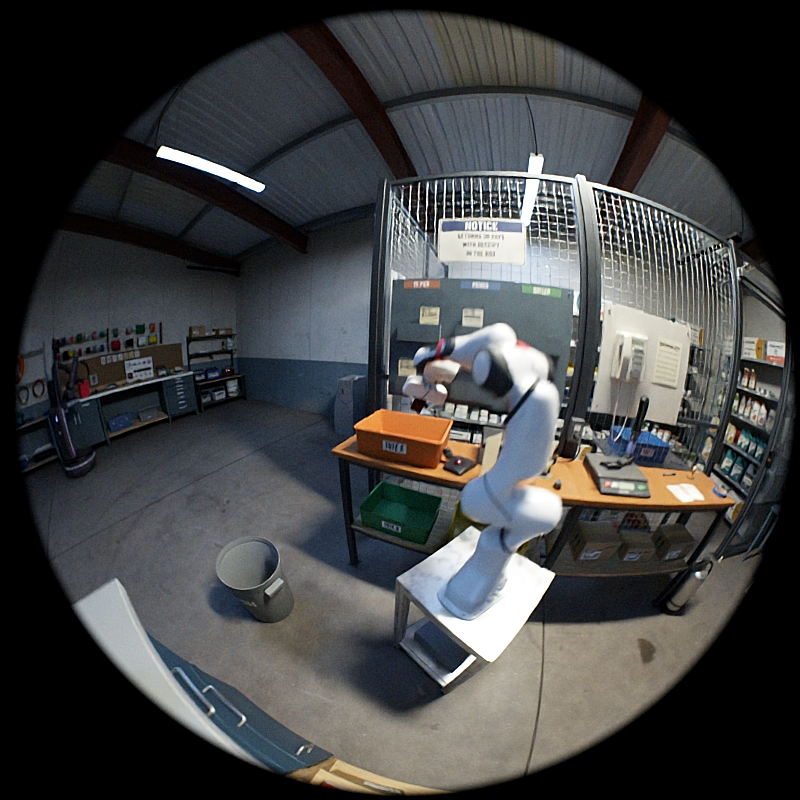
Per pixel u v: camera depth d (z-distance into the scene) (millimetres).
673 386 748
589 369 947
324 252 3496
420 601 539
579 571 810
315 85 737
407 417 1276
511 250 964
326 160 1818
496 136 1293
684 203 786
